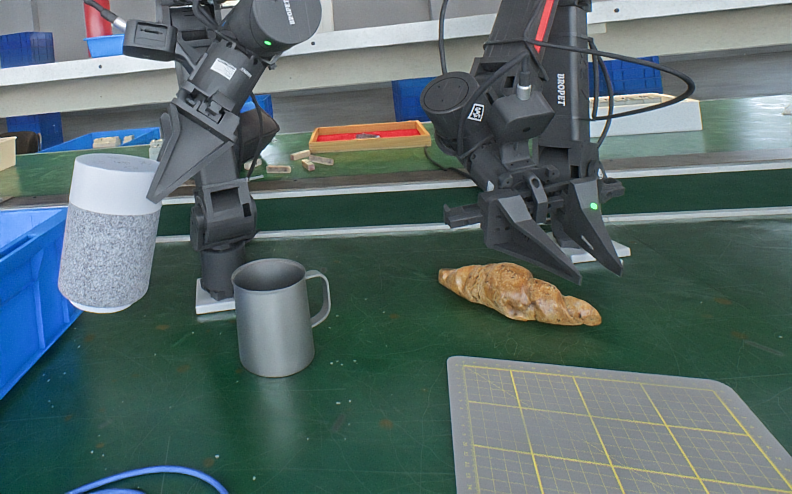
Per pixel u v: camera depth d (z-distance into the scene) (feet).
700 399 1.368
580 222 1.515
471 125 1.746
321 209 3.275
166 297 2.305
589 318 1.713
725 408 1.329
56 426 1.549
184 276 2.503
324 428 1.423
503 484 1.181
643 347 1.615
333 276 2.330
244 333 1.716
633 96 4.623
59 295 2.084
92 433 1.503
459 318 1.886
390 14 33.876
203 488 1.271
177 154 1.384
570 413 1.369
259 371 1.679
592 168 2.174
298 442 1.384
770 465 1.156
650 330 1.695
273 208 3.401
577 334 1.716
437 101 1.795
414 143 4.735
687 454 1.207
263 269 1.918
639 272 2.072
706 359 1.530
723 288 1.893
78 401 1.654
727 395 1.372
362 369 1.657
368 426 1.413
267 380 1.655
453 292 2.075
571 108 2.249
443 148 1.864
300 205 3.402
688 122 4.235
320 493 1.220
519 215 1.501
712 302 1.813
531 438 1.302
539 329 1.766
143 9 36.804
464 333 1.791
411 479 1.231
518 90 1.559
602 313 1.819
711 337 1.627
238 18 1.471
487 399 1.453
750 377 1.439
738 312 1.740
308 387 1.599
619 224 2.553
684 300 1.844
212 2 1.626
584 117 2.257
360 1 34.204
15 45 20.461
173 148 1.385
